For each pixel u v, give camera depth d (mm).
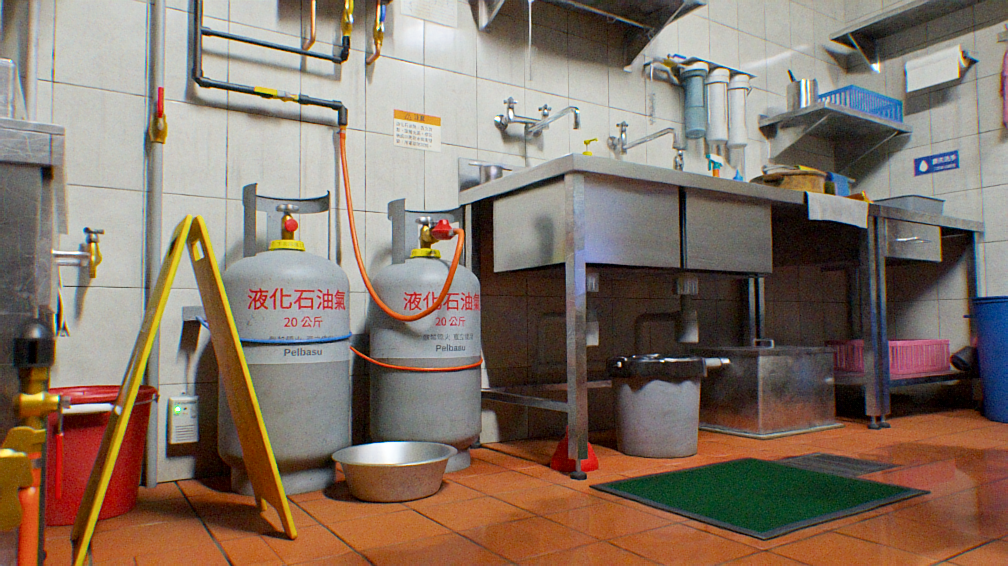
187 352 1783
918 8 3126
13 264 704
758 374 2332
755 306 3028
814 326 3330
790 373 2422
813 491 1564
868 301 2528
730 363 2430
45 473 670
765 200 2201
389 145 2131
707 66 2797
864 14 3531
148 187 1752
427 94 2214
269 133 1929
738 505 1450
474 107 2311
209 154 1837
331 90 2036
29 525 604
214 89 1853
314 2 1931
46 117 1639
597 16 2616
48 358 617
